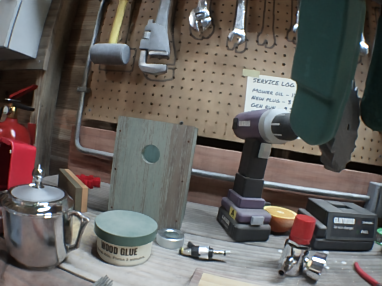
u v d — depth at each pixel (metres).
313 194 0.527
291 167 0.553
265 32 0.552
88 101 0.645
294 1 0.533
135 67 0.616
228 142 0.695
